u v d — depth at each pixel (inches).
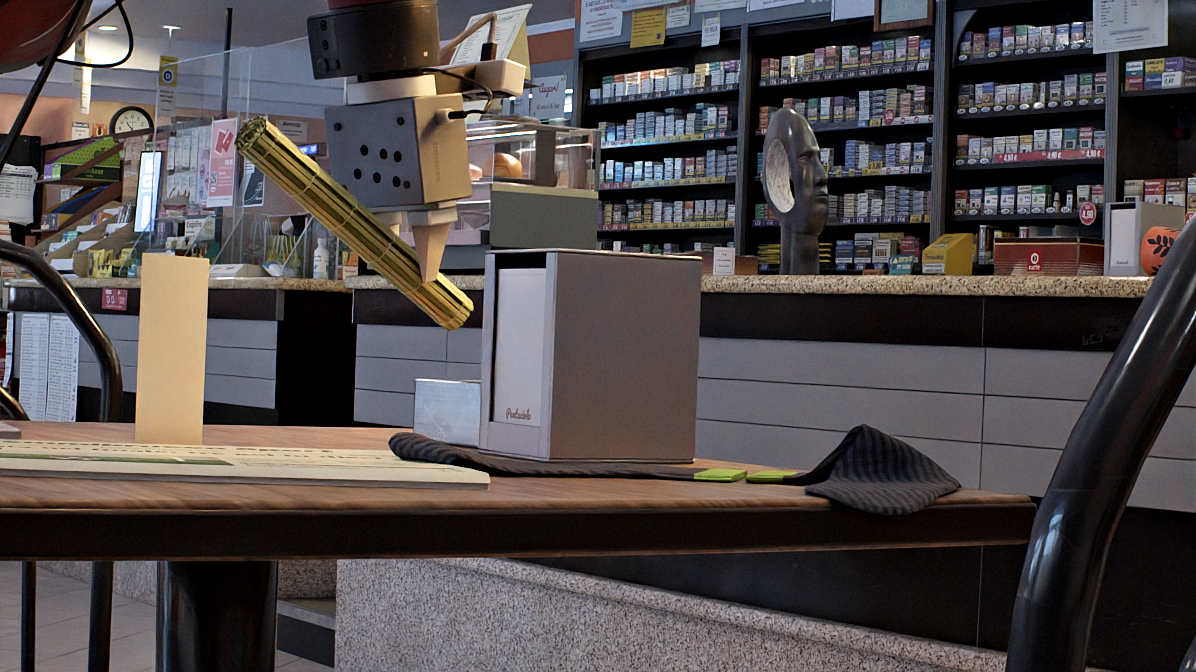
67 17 59.83
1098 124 286.19
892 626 170.69
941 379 166.45
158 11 433.13
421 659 227.27
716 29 336.03
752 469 56.98
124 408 306.71
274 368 266.15
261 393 268.91
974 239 293.51
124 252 321.29
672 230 353.50
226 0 416.47
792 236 186.19
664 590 194.27
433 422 63.35
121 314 306.33
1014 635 21.04
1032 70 294.78
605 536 44.18
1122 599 151.10
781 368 182.20
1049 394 157.06
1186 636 146.06
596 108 369.10
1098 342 152.74
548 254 56.80
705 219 341.55
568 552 43.81
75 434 59.51
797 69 325.61
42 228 362.07
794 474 52.74
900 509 47.19
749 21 329.49
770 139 188.57
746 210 330.91
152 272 53.81
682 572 193.26
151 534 39.16
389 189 67.01
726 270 190.73
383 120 66.74
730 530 45.76
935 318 166.64
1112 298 151.78
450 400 62.74
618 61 371.34
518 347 58.33
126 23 60.71
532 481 49.01
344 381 271.04
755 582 184.87
